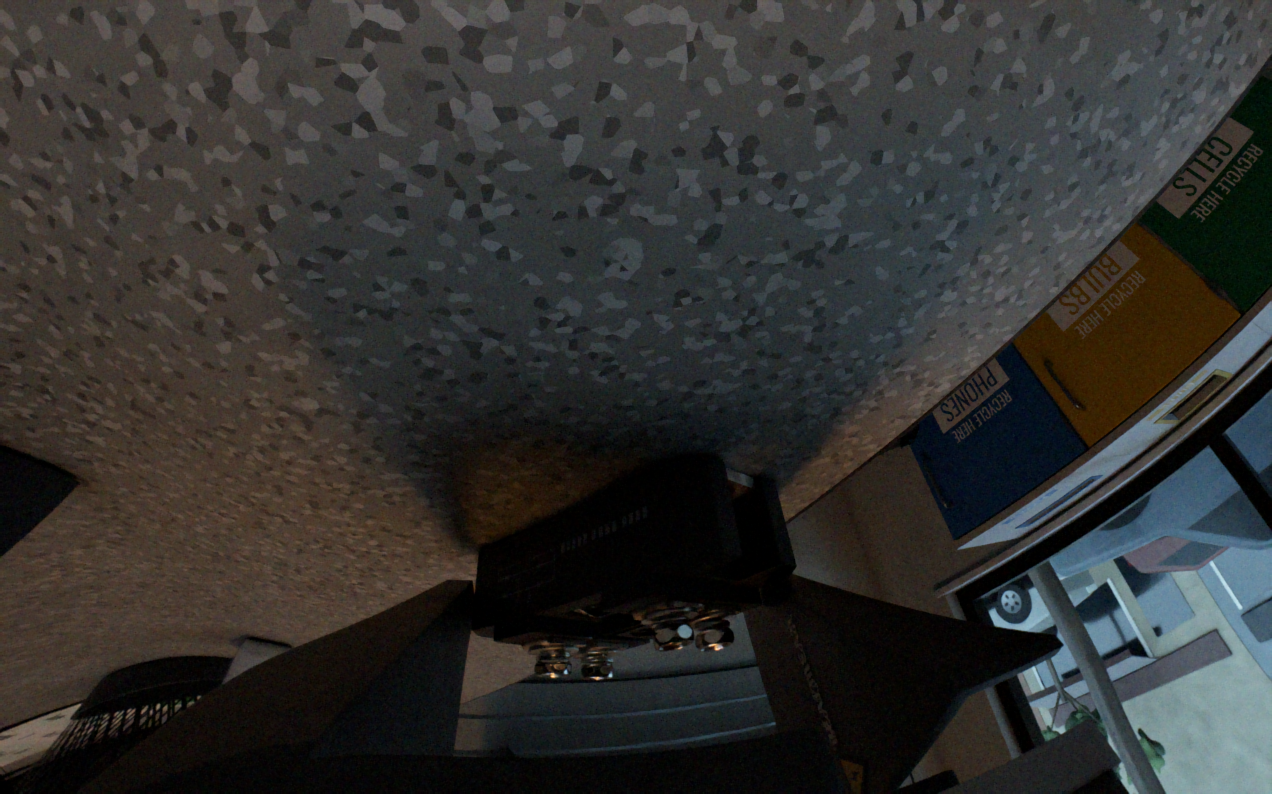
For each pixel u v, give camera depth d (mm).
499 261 66
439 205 60
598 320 76
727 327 83
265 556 106
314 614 139
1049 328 1080
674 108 60
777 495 116
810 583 100
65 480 74
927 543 1370
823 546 1476
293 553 106
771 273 78
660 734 815
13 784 233
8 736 181
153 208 51
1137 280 955
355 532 101
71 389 63
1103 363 948
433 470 90
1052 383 1022
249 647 155
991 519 993
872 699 58
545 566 100
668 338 81
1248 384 903
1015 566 1167
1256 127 844
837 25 58
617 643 104
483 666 204
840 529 1563
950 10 60
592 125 59
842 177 71
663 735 815
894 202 76
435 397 79
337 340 68
